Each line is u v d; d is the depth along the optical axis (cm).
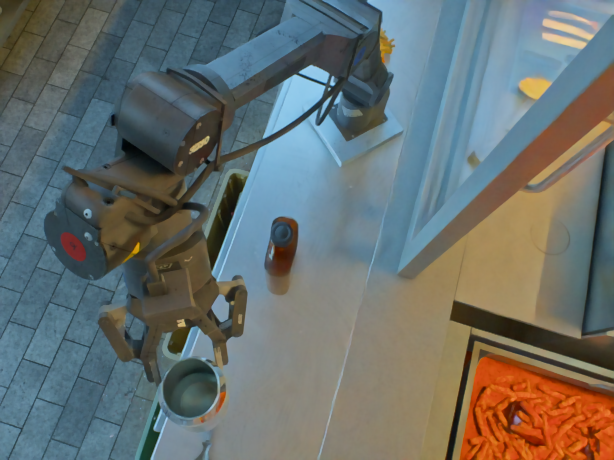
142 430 162.7
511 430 91.3
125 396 165.7
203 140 35.7
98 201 32.6
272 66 42.2
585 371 91.8
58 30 208.4
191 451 77.4
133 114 33.6
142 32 209.8
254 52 42.4
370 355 83.0
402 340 84.0
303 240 88.6
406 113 97.4
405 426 79.8
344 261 87.8
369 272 87.4
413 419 80.2
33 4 211.8
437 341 84.2
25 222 182.5
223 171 191.9
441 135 90.9
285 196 91.1
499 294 87.9
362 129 93.5
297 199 91.0
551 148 40.6
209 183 190.2
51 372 167.0
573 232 92.1
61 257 36.4
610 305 82.1
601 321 83.2
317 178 92.4
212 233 141.9
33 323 171.6
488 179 49.2
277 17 215.0
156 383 49.8
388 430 79.5
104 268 34.5
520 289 88.3
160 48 207.7
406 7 105.3
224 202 145.7
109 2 213.7
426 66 101.0
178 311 35.6
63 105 197.8
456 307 118.5
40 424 162.0
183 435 78.1
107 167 35.2
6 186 186.4
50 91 199.4
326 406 80.3
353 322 84.6
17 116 195.5
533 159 42.8
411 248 80.2
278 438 78.5
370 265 87.9
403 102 98.2
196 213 186.3
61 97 198.8
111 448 160.7
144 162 36.7
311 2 52.3
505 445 91.1
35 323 171.7
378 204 91.3
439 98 98.8
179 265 39.2
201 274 43.3
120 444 161.2
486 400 93.0
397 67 100.6
